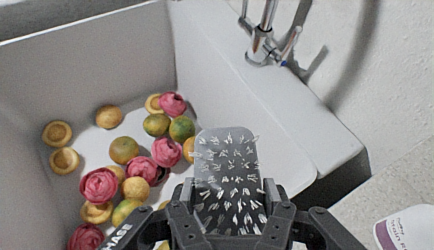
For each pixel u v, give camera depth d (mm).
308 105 571
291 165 555
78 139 824
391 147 489
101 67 760
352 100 520
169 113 813
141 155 815
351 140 535
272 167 619
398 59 416
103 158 800
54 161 742
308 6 518
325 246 167
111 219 714
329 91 560
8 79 645
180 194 198
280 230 142
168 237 172
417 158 430
